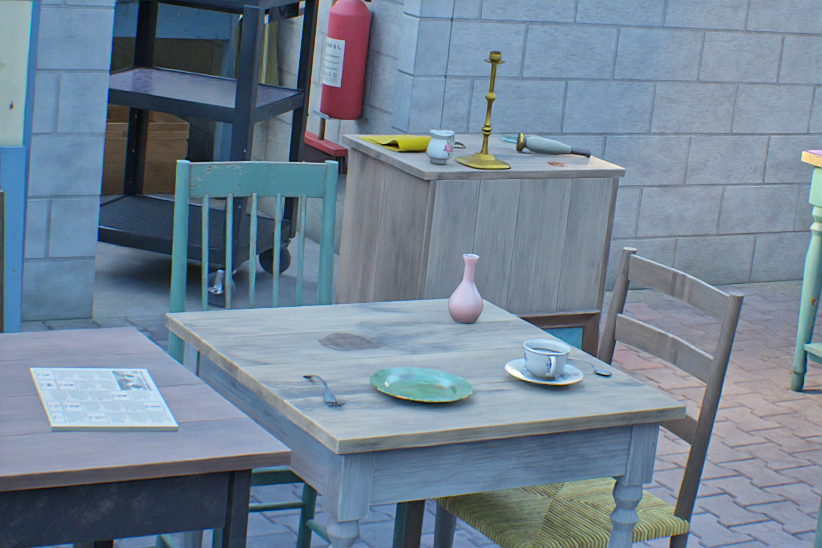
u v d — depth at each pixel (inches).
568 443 128.62
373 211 194.28
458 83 257.97
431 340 140.33
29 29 161.68
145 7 267.73
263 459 114.15
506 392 130.06
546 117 267.17
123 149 303.81
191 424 117.35
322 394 125.02
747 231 292.66
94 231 233.99
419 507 146.34
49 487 108.35
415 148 192.36
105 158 302.46
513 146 202.64
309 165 157.54
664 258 284.86
